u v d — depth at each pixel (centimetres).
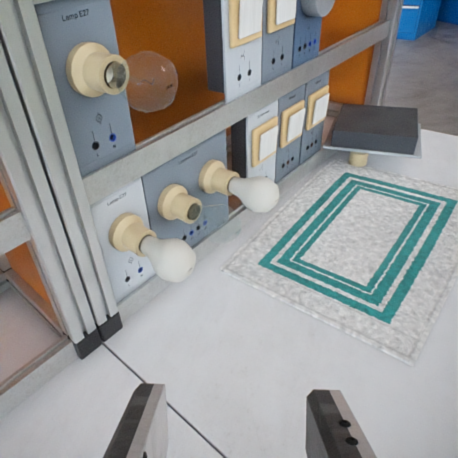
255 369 58.2
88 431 53.6
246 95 69.8
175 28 86.1
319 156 100.3
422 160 98.7
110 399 56.9
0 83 39.3
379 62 108.9
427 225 78.6
